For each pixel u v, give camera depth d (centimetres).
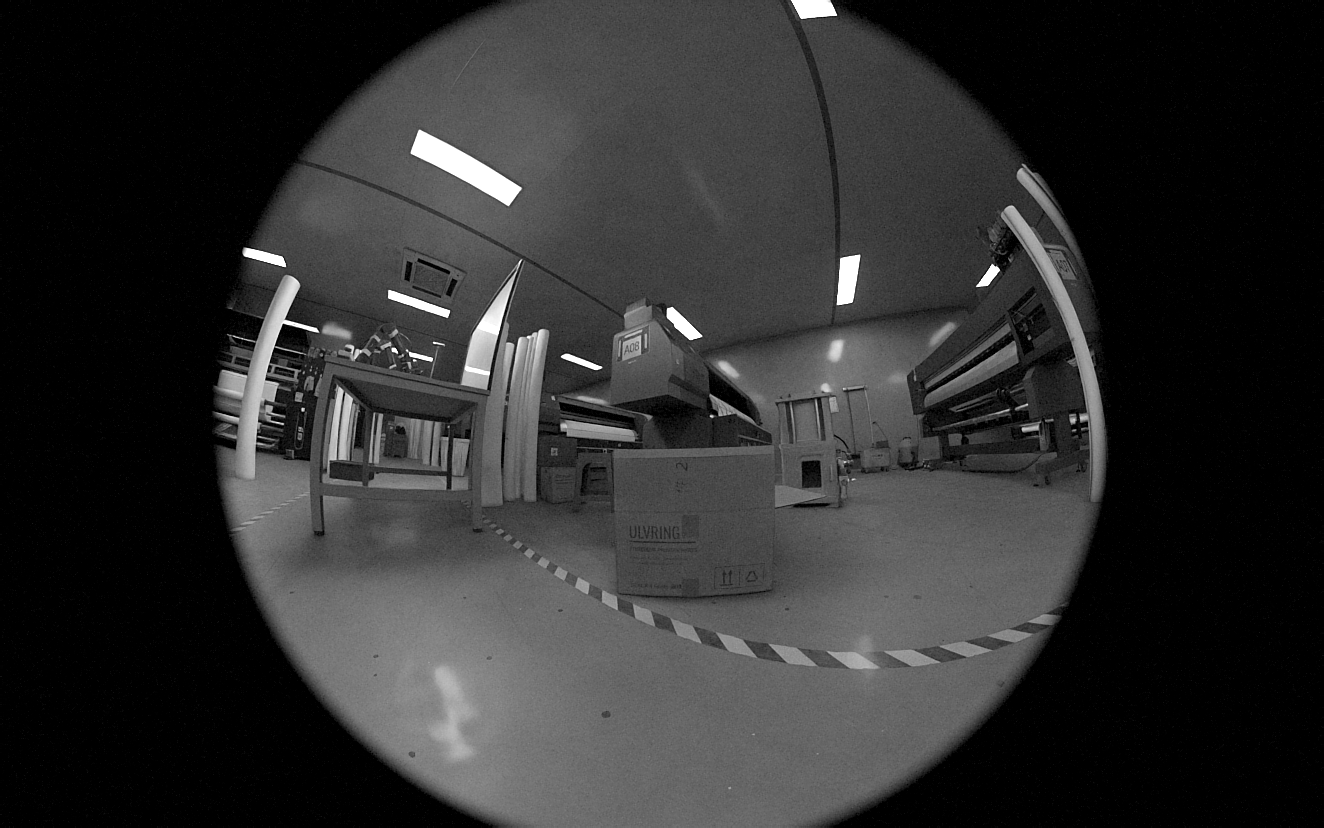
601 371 654.4
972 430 155.1
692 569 58.2
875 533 77.1
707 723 17.1
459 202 136.1
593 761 10.0
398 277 194.2
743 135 108.8
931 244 148.5
